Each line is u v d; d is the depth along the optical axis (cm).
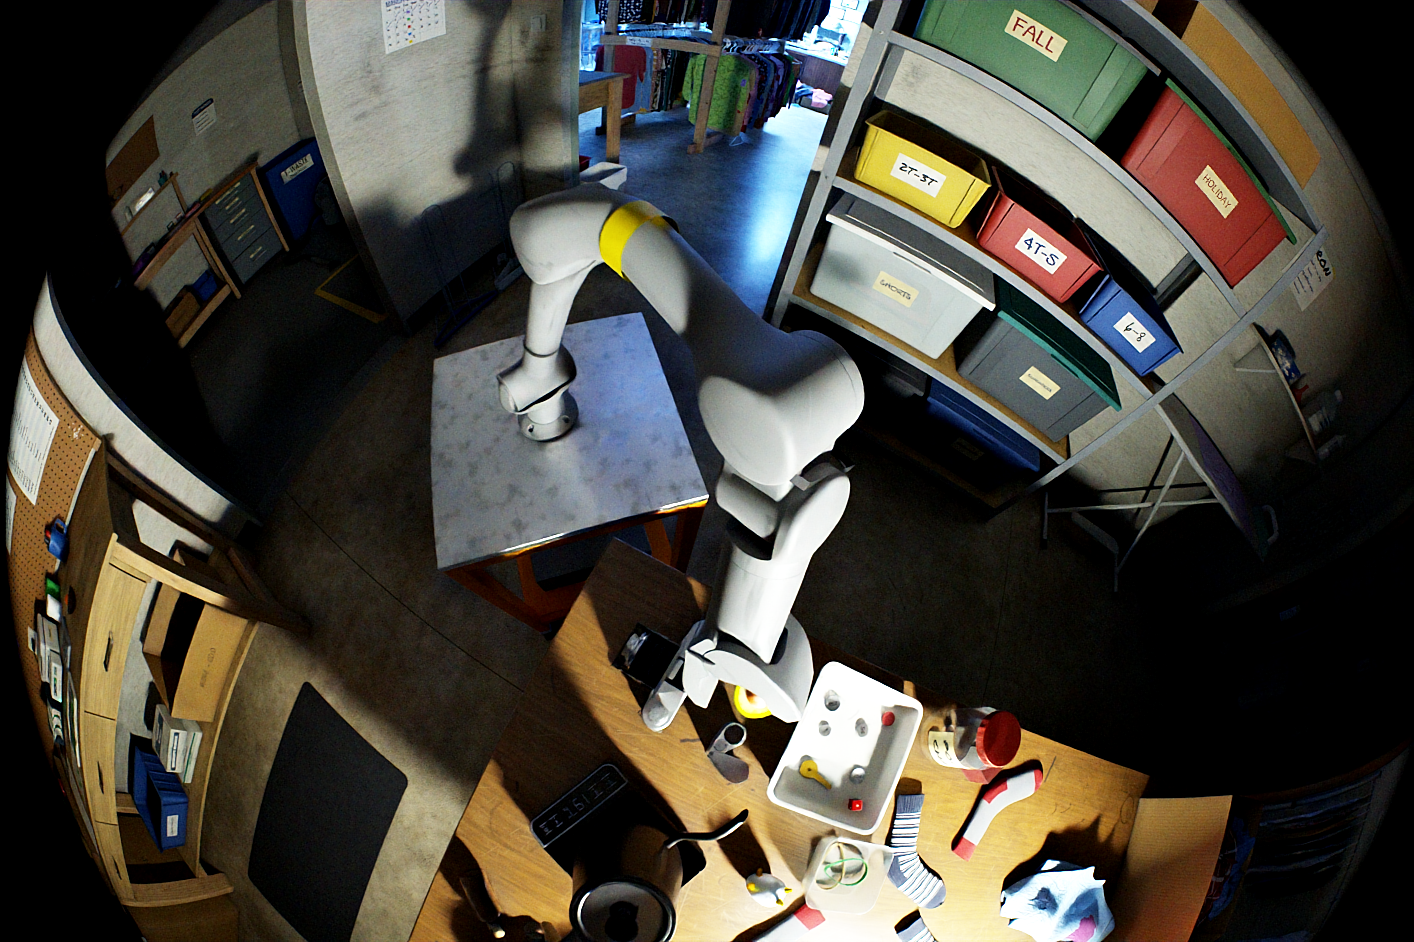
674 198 232.6
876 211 105.6
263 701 84.9
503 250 182.3
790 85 295.2
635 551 60.0
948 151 90.3
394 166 93.7
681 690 46.1
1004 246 82.7
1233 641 162.6
